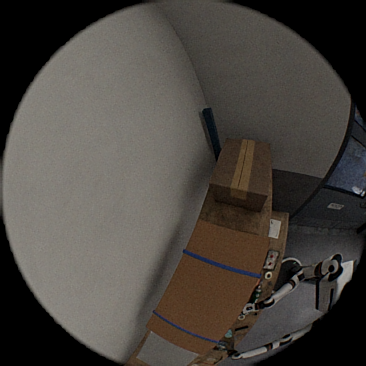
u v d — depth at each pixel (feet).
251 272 0.630
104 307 0.394
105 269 0.500
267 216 0.980
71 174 0.346
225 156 1.114
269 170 0.854
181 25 0.391
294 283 1.125
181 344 0.338
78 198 0.388
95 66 0.237
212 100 1.367
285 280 2.472
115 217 0.589
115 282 0.549
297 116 0.901
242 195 0.929
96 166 0.459
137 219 0.741
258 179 0.855
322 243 2.628
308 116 0.773
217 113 1.527
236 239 0.820
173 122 0.919
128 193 0.660
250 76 0.838
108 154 0.507
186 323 0.508
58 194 0.291
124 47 0.287
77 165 0.367
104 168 0.501
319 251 2.537
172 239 1.163
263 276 1.869
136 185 0.707
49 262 0.177
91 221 0.453
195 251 0.882
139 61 0.444
